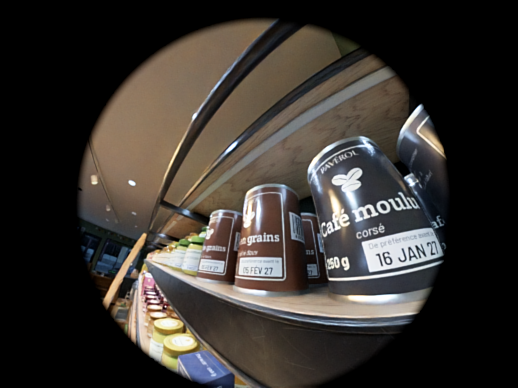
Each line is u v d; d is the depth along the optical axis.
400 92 0.110
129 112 0.548
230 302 0.061
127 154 0.843
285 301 0.066
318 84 0.126
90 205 1.890
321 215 0.090
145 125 0.652
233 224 0.192
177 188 1.302
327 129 0.189
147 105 0.542
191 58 0.385
